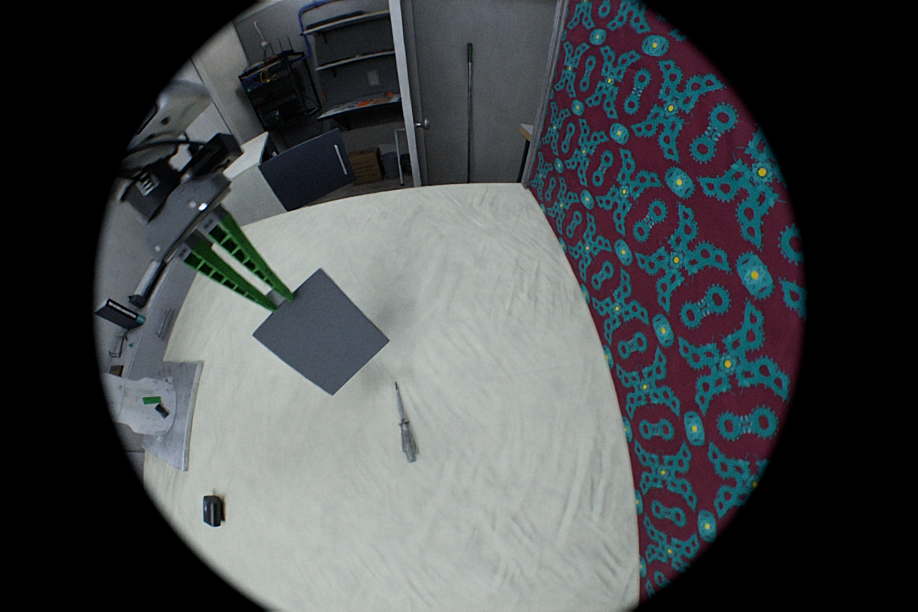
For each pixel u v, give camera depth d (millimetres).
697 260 169
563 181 442
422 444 311
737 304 121
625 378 311
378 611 152
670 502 161
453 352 388
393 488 274
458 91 1057
